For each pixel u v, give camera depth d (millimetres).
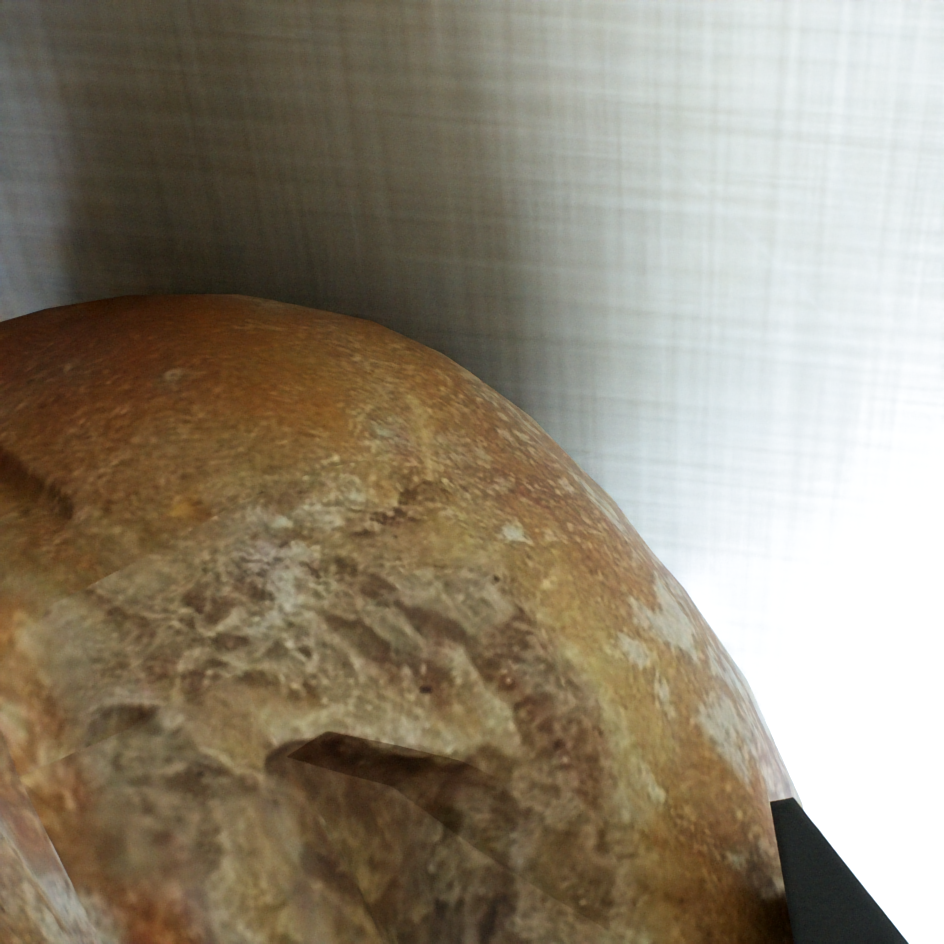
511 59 138
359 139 146
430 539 122
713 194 143
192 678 111
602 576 130
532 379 161
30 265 163
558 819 119
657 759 125
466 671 119
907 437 157
